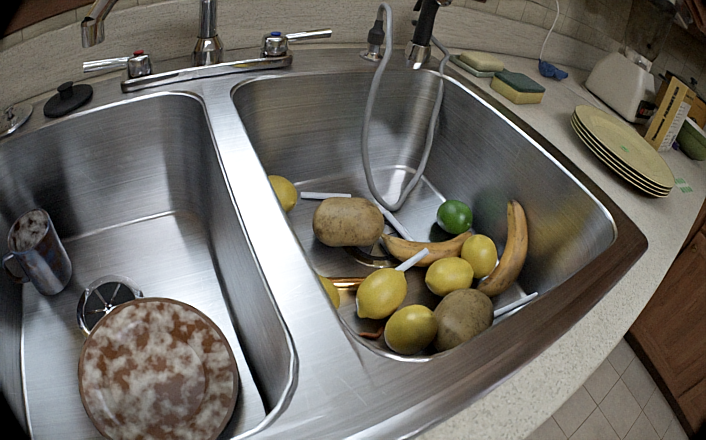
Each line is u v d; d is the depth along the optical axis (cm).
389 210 58.9
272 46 46.4
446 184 63.7
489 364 21.5
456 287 46.0
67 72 38.3
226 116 37.2
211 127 35.4
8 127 28.8
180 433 27.6
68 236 42.3
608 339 24.2
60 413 24.9
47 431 22.3
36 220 34.3
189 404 31.0
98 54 40.0
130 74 38.0
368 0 57.5
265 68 47.5
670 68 121.2
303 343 20.8
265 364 30.0
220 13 47.2
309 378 19.2
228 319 40.8
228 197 29.9
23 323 30.3
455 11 67.1
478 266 48.6
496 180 53.8
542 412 19.3
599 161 48.5
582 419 103.2
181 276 43.6
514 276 48.7
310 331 21.5
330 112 55.0
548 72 75.4
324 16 56.3
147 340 34.9
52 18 31.6
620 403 107.8
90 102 36.2
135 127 40.2
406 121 63.5
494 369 21.1
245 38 52.4
